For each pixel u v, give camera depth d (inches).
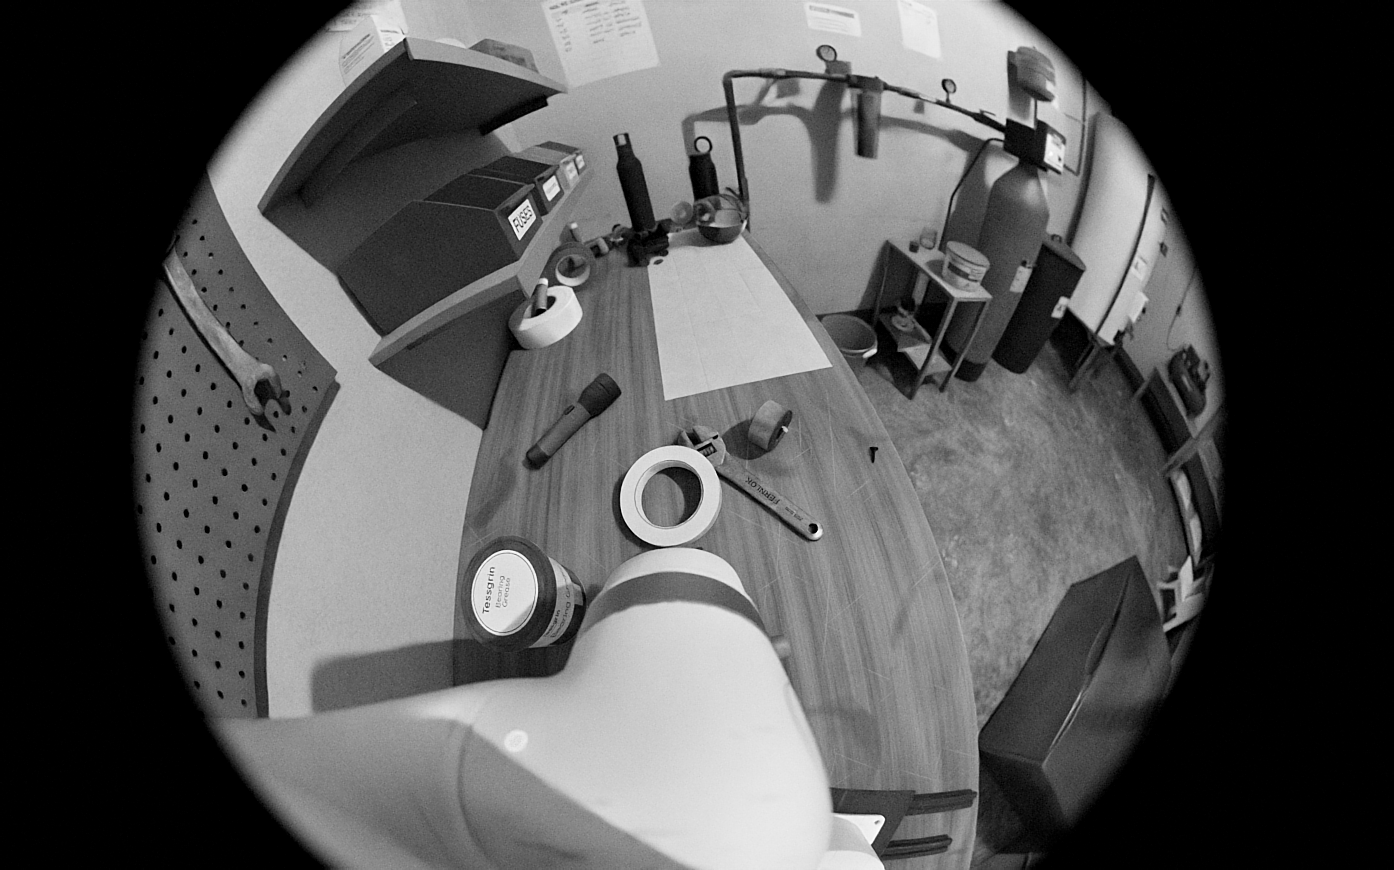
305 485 6.99
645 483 15.31
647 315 23.39
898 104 23.23
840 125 28.74
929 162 30.66
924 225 41.56
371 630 8.29
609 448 17.32
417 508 13.36
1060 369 47.53
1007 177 20.85
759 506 14.03
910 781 5.95
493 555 11.13
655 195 38.76
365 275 8.83
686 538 13.13
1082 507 30.94
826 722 8.63
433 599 12.64
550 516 15.76
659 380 19.33
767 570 12.48
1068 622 19.77
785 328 19.86
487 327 22.57
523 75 9.42
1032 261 26.69
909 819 4.71
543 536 15.21
